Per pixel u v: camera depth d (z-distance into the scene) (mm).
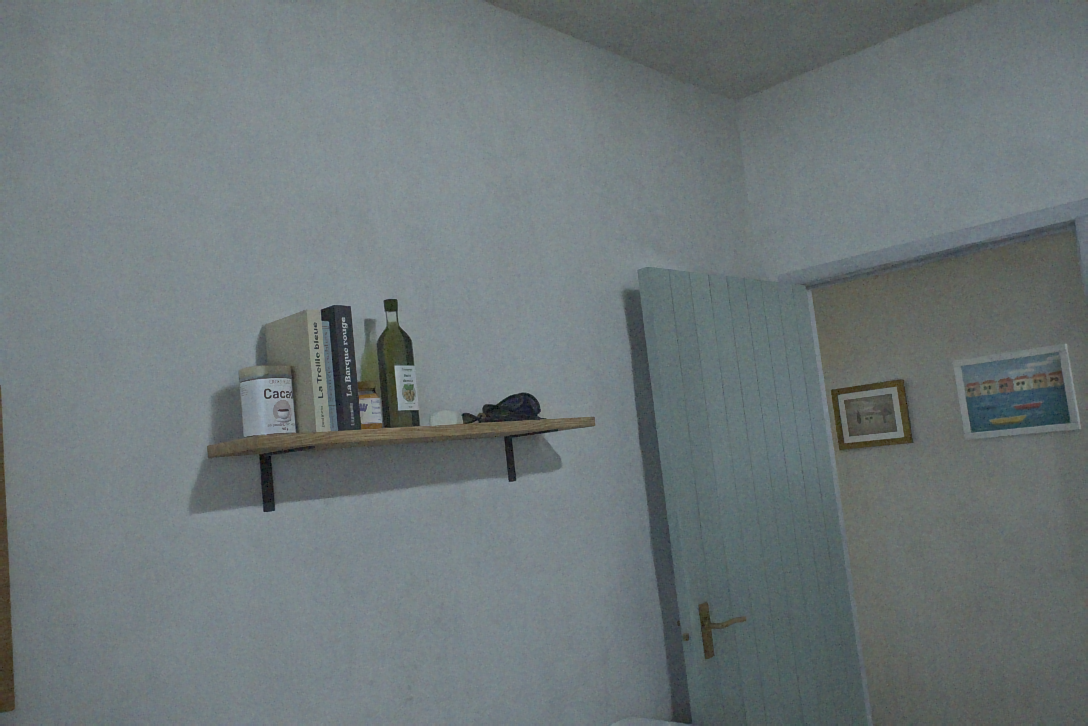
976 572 4046
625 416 2680
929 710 4186
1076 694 3772
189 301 1763
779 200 3316
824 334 4548
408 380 1963
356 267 2061
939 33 2924
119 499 1613
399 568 2021
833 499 3141
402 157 2210
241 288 1847
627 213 2841
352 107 2123
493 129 2458
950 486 4124
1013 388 3926
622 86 2927
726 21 2786
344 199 2066
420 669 2020
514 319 2405
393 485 2043
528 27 2631
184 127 1811
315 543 1880
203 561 1705
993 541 3997
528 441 2373
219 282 1814
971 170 2855
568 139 2685
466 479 2201
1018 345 3929
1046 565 3851
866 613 4394
